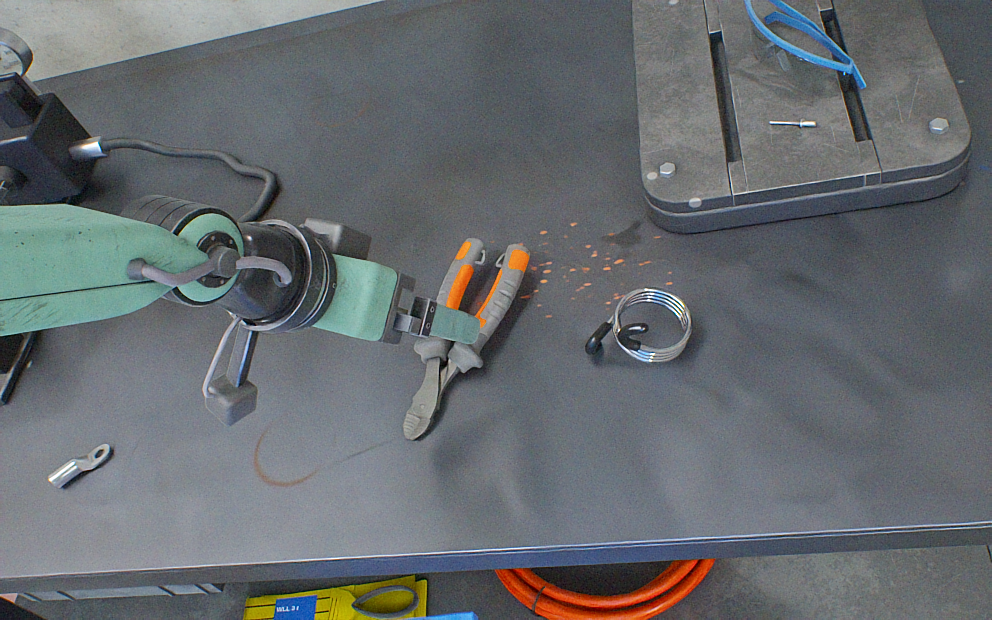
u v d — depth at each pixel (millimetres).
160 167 1042
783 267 704
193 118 1087
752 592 1240
